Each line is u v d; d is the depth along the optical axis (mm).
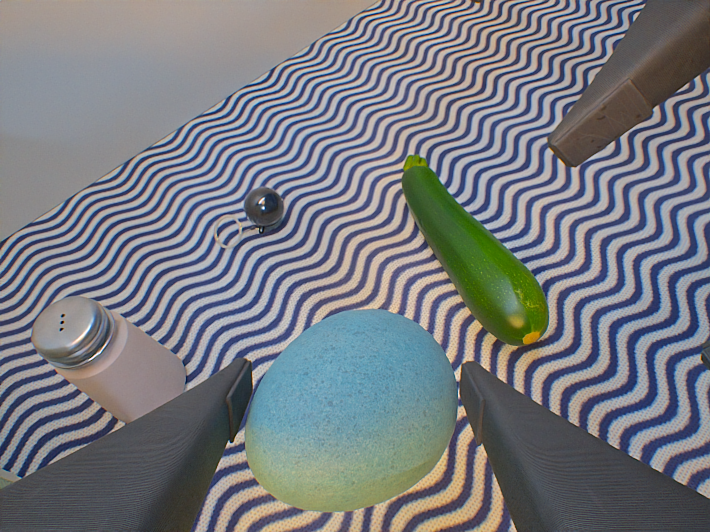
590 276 371
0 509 77
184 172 472
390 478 123
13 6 349
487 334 349
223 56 503
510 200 420
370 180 447
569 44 545
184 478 90
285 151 478
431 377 134
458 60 544
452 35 573
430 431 129
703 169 424
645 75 116
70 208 456
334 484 116
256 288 388
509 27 574
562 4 594
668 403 312
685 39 110
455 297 369
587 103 123
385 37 582
